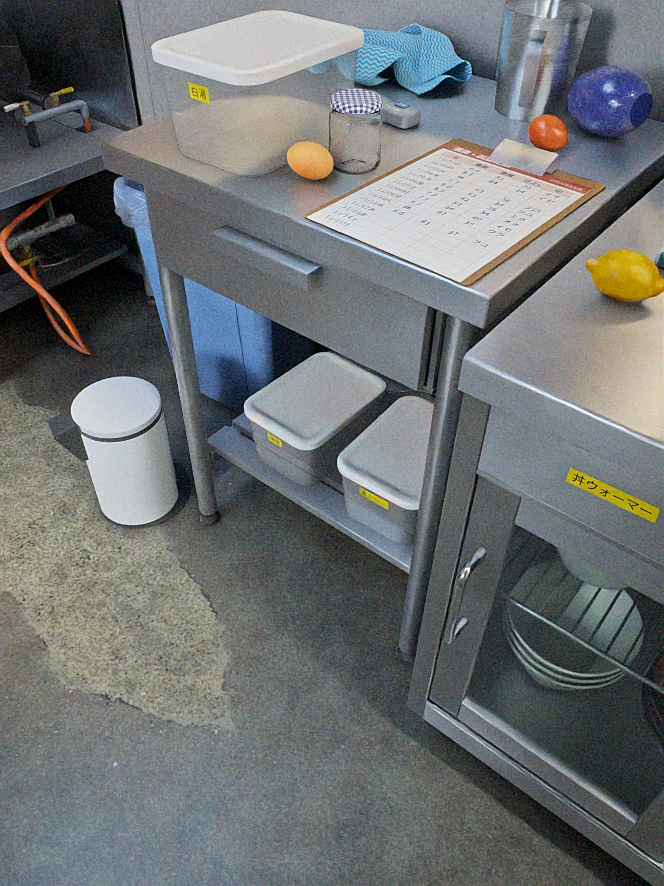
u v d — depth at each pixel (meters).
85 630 1.348
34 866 1.063
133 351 1.974
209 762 1.176
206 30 0.920
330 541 1.510
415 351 0.840
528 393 0.624
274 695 1.262
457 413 0.893
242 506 1.576
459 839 1.099
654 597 0.684
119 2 1.657
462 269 0.749
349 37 0.907
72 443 1.374
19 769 1.163
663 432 0.578
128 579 1.432
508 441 0.687
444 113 1.084
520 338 0.668
